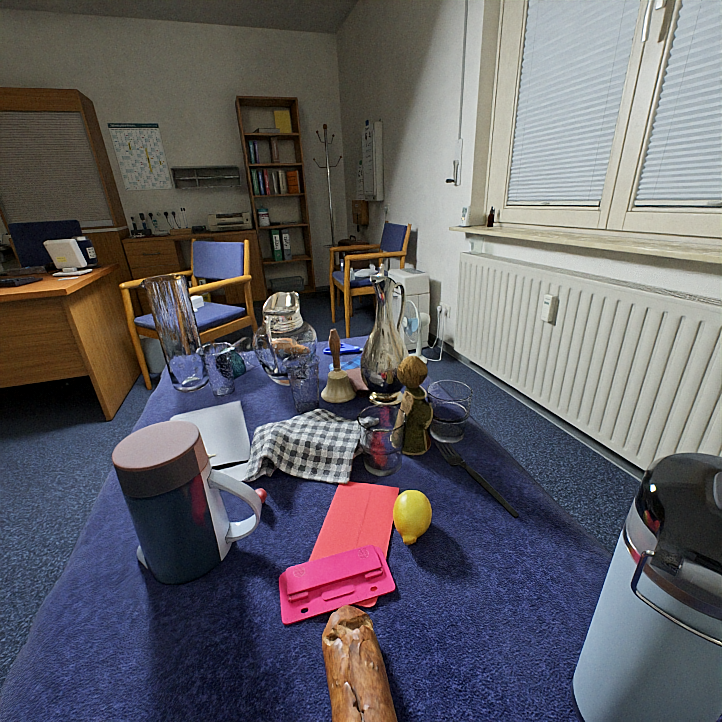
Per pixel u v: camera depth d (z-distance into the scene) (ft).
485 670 1.143
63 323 5.822
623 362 4.204
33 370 5.954
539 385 5.519
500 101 6.255
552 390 5.318
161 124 11.352
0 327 5.603
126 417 6.666
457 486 1.864
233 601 1.379
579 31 4.746
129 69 10.645
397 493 1.829
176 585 1.432
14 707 1.093
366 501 1.787
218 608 1.354
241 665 1.186
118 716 1.077
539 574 1.420
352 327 10.677
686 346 3.566
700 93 3.687
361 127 11.328
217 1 9.657
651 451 4.073
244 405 2.704
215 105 11.621
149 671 1.179
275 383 3.004
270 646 1.231
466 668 1.150
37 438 6.173
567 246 5.131
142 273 11.428
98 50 10.286
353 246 10.392
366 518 1.694
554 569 1.435
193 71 11.136
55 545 4.177
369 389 2.553
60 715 1.078
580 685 0.988
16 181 9.825
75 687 1.142
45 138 9.695
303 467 1.995
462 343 7.309
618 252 4.466
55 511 4.652
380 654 1.110
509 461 2.028
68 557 4.025
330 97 12.582
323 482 1.938
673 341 3.679
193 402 2.762
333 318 11.050
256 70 11.635
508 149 6.190
